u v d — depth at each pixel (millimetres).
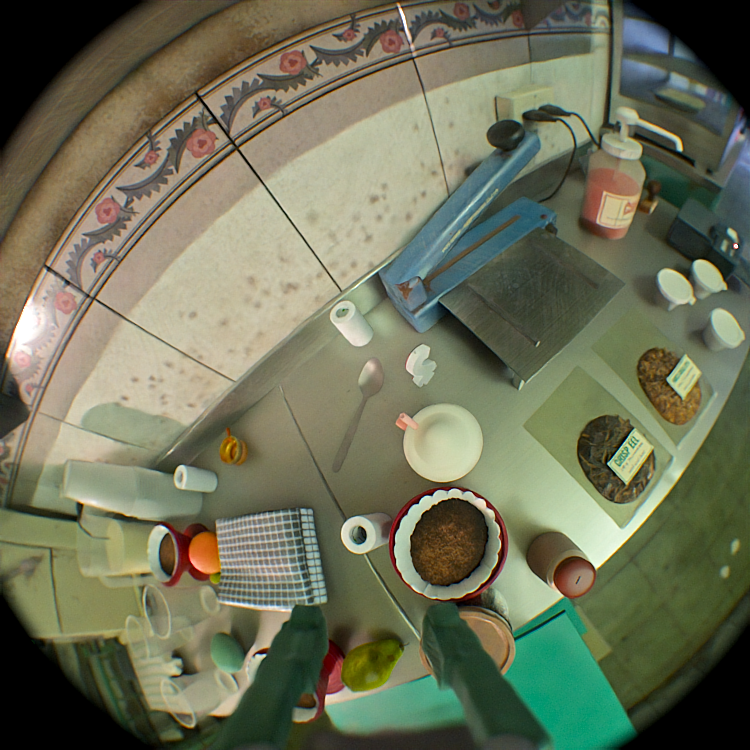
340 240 382
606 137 268
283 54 160
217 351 394
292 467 426
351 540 280
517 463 323
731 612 340
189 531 434
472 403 375
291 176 276
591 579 162
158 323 302
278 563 297
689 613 468
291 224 324
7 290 129
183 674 293
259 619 328
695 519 641
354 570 329
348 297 451
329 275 420
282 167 262
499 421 352
